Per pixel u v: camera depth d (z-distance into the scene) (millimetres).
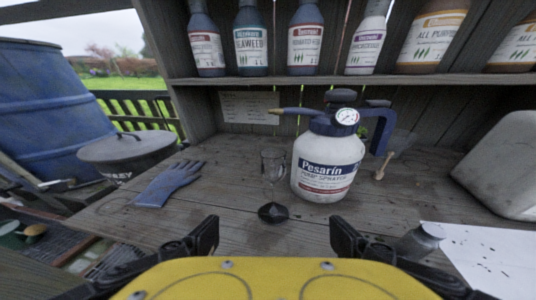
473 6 403
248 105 706
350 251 94
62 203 1236
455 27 350
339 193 356
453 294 64
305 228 321
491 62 379
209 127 760
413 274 71
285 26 510
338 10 461
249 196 405
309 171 326
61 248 1017
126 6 842
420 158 555
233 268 60
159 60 484
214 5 517
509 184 314
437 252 274
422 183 436
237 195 409
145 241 303
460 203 370
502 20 407
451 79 352
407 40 398
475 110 536
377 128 326
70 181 896
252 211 363
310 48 432
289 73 490
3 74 666
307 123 699
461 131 584
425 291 50
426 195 396
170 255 79
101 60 18406
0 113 694
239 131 808
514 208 306
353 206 369
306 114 295
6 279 307
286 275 55
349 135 298
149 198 388
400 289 50
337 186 337
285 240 299
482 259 263
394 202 377
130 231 323
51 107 789
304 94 627
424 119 587
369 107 294
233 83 466
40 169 862
